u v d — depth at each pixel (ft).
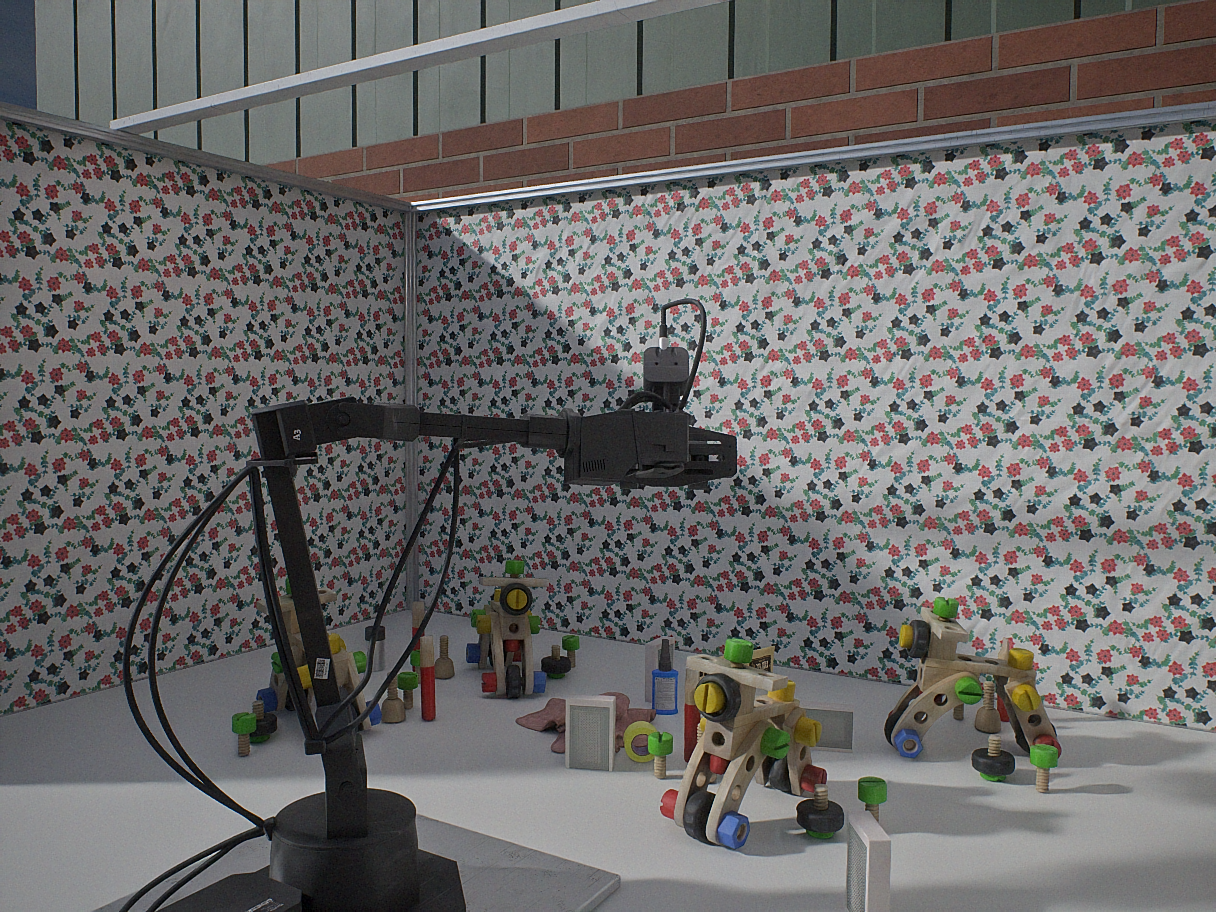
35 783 3.783
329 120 7.924
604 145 6.574
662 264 5.794
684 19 6.212
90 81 9.654
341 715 2.689
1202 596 4.439
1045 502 4.768
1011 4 5.195
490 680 4.868
